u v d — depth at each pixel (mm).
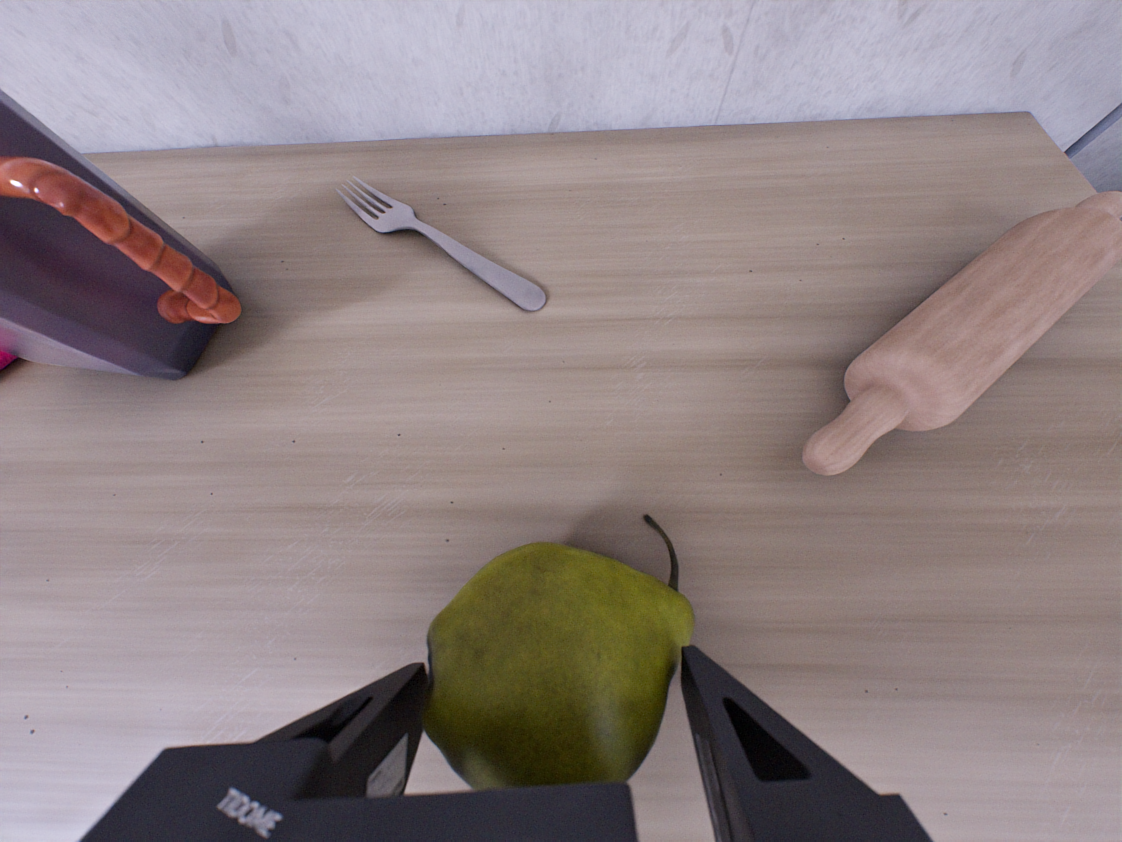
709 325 195
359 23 221
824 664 135
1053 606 139
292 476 172
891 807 70
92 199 122
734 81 247
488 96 255
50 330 146
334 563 156
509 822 53
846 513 155
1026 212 217
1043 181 226
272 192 253
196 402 190
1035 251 156
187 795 59
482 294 210
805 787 73
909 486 158
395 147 267
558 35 226
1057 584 142
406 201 244
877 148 244
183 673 143
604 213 231
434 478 169
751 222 223
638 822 120
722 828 83
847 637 138
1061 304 148
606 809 54
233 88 251
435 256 223
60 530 167
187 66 240
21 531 167
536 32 224
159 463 178
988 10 215
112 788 130
